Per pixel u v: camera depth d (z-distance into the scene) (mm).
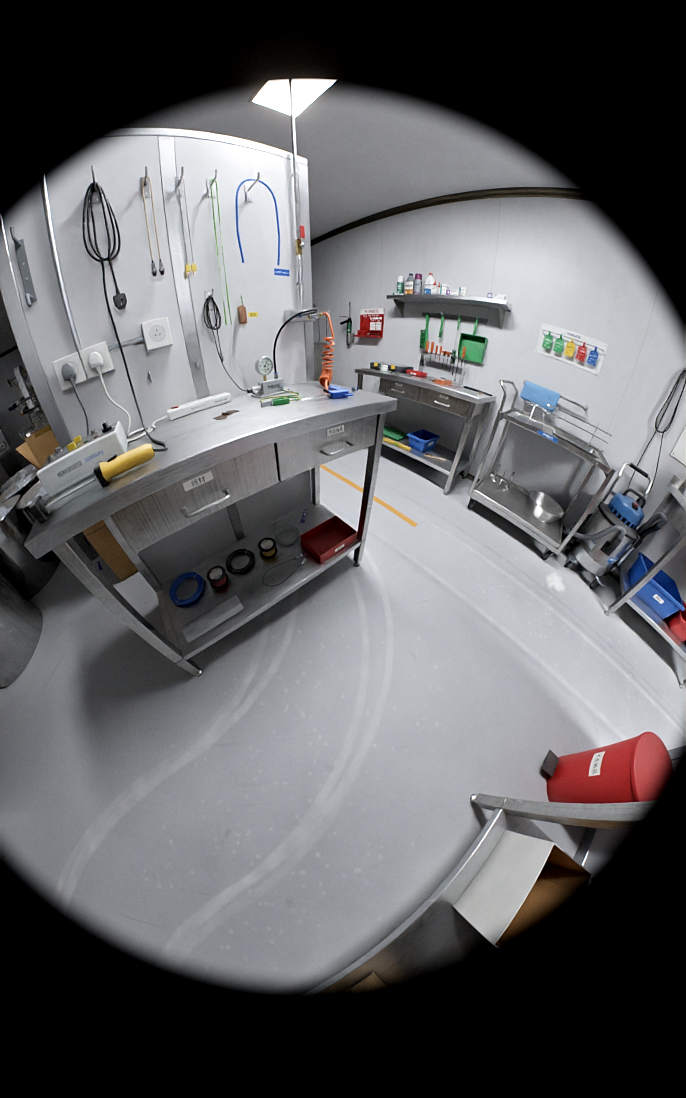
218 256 457
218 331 621
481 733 627
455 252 975
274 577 1002
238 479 536
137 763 586
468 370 1492
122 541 737
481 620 975
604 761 242
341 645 969
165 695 801
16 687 655
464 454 1904
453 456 1843
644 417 521
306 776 611
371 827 469
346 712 769
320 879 354
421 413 2089
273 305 663
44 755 484
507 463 1579
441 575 1195
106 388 505
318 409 573
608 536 780
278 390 763
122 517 395
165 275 415
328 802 544
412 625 1007
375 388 2392
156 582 929
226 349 675
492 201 517
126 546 757
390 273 1477
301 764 642
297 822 498
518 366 1145
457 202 677
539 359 989
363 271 1647
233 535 1175
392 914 237
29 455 627
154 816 458
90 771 511
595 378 718
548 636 836
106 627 1009
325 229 1484
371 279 1649
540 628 877
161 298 453
